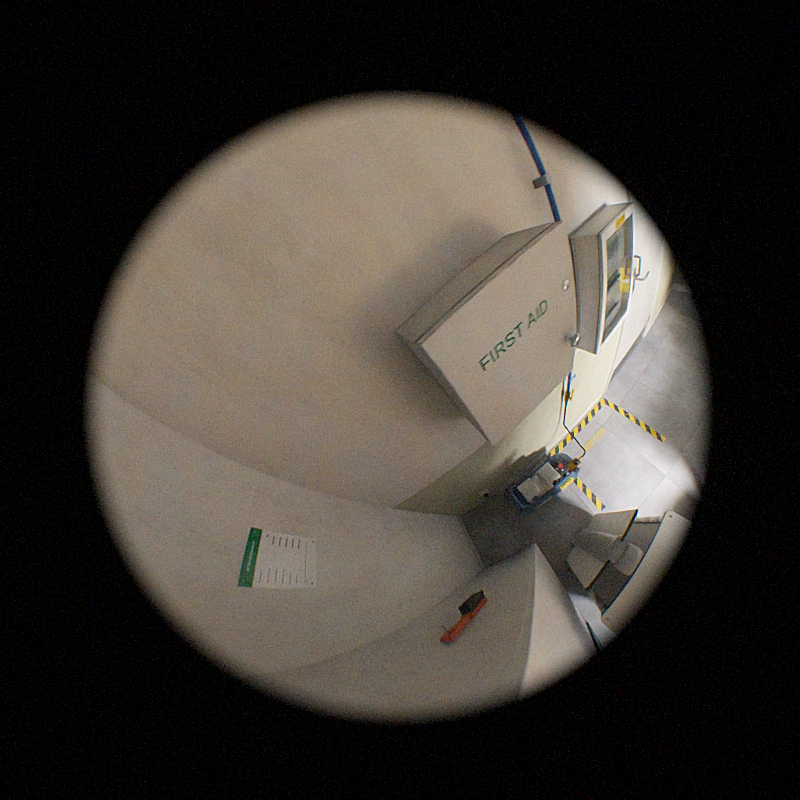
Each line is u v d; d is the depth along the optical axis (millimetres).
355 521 600
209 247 137
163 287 130
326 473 521
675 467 373
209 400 276
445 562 768
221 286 180
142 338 147
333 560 413
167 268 118
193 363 224
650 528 204
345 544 489
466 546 1065
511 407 354
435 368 262
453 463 707
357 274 246
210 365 241
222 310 202
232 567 214
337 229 193
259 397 317
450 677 86
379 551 562
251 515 334
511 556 843
